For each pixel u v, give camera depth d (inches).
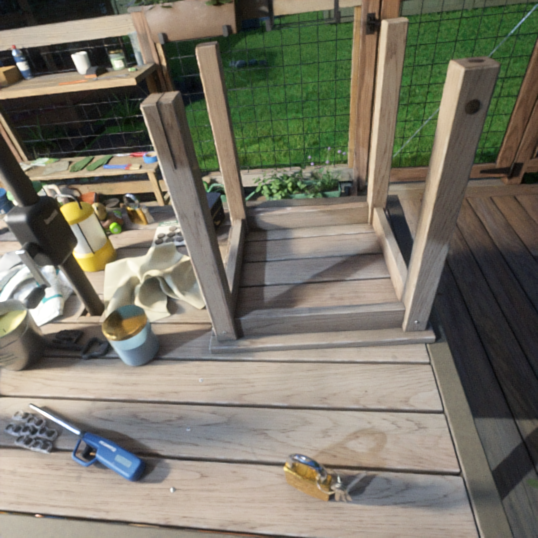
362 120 86.12
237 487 19.98
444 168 17.24
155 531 18.79
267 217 36.02
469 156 16.80
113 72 78.37
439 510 18.13
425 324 25.06
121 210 45.33
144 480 20.80
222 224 40.30
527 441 46.81
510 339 58.57
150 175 88.56
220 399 24.18
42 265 26.56
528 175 104.17
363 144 90.06
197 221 19.71
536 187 91.06
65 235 26.81
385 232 31.33
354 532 17.85
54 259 26.04
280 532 18.20
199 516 19.12
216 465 20.99
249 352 26.81
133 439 22.73
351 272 31.01
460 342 59.25
